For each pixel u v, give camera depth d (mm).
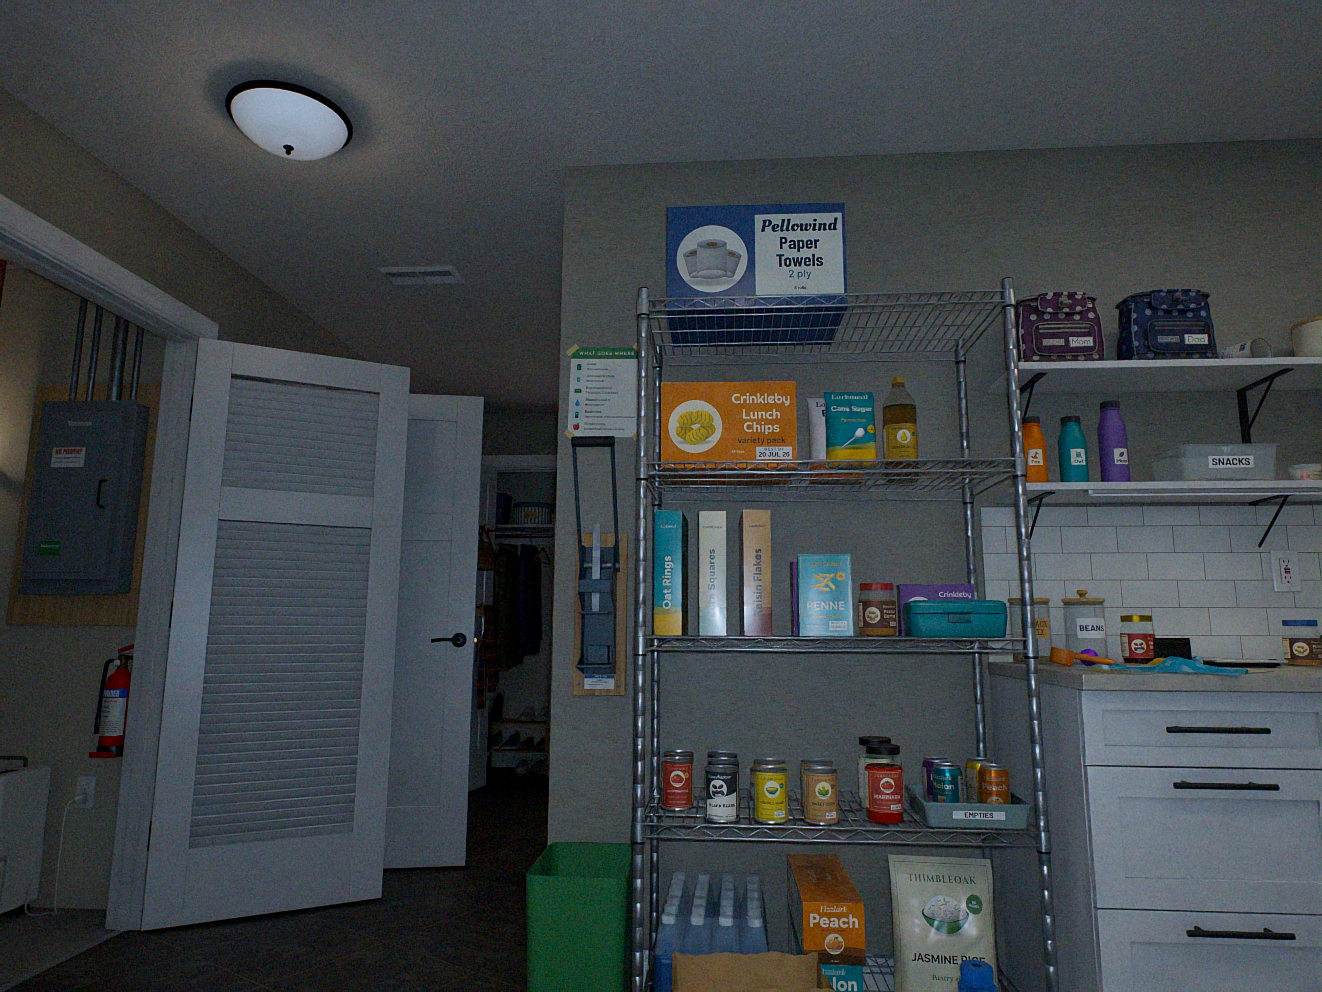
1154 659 2028
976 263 2471
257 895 2878
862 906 1796
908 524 2364
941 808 1804
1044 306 2232
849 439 2005
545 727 6074
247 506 3032
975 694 2234
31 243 2330
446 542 3679
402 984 2344
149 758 2837
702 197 2571
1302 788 1631
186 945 2624
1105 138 2461
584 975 1918
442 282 3485
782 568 2372
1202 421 2348
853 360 2419
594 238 2576
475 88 2246
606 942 1924
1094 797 1657
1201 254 2424
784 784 1868
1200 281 2412
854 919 1793
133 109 2344
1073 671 1773
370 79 2211
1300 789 1631
